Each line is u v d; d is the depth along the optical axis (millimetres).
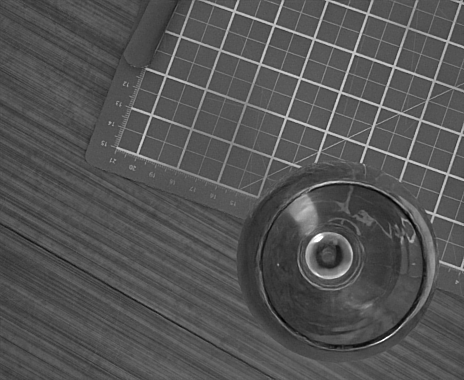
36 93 726
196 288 715
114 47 729
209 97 723
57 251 716
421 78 726
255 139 721
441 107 724
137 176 718
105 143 720
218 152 720
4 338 711
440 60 727
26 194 720
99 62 728
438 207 718
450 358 712
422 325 714
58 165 722
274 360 711
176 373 710
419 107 724
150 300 714
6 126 724
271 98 724
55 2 732
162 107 723
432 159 721
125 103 723
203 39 727
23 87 726
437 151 721
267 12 729
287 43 727
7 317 712
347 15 729
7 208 719
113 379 709
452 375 711
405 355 712
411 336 713
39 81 727
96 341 711
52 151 723
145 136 721
